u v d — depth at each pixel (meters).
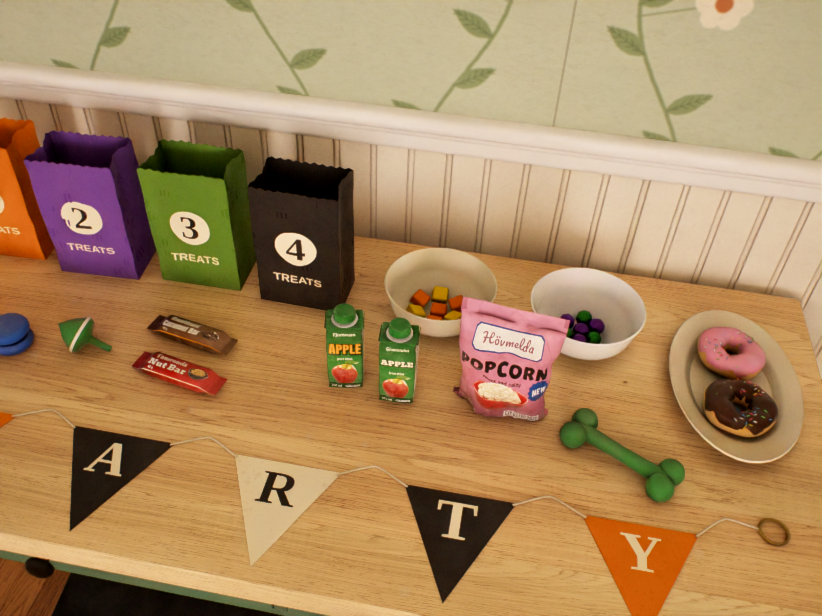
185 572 0.814
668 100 1.026
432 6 0.998
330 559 0.827
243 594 0.824
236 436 0.941
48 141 1.071
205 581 0.820
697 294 1.165
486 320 0.891
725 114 1.025
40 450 0.914
